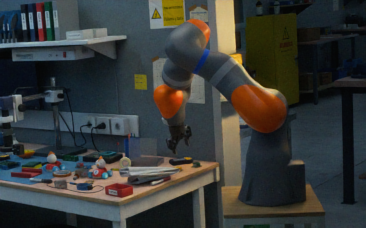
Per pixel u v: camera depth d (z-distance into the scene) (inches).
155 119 140.45
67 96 152.17
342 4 449.74
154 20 136.33
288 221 103.33
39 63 161.42
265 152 107.77
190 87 124.42
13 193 129.83
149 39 138.06
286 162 107.78
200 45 111.11
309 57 420.49
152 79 139.25
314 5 421.61
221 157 130.81
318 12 425.87
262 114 104.42
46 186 125.32
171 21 133.56
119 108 146.67
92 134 153.45
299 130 308.98
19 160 149.25
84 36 138.09
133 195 114.25
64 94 157.42
